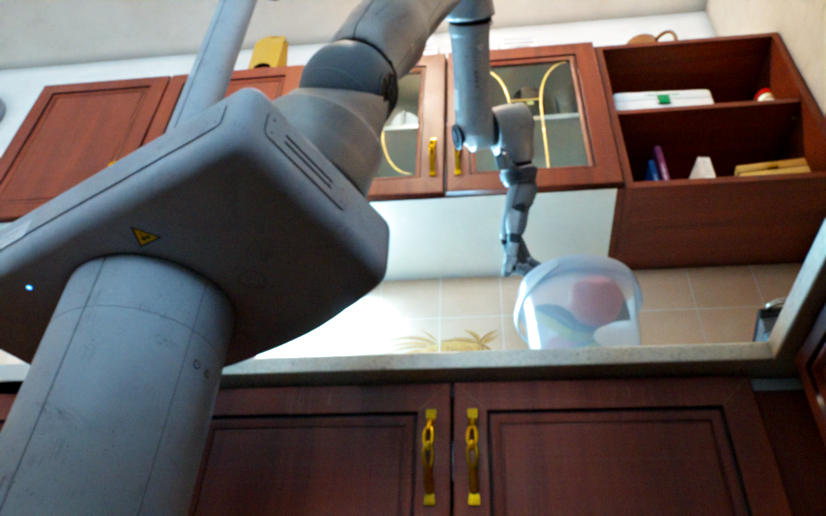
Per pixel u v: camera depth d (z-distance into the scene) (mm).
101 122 1948
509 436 937
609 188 1577
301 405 998
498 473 906
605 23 2512
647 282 1758
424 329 1745
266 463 953
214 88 918
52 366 605
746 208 1605
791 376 960
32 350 823
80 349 609
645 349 960
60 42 2686
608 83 1817
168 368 626
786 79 1788
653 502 860
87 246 673
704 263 1758
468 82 1148
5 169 1852
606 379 968
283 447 966
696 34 2406
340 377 1009
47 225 683
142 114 1939
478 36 1110
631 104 1825
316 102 723
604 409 945
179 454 606
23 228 713
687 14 2488
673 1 2462
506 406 959
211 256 678
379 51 816
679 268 1774
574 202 1612
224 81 943
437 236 1719
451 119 1768
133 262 672
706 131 1787
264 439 977
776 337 913
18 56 2742
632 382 960
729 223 1645
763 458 873
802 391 944
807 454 889
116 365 603
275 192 608
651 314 1696
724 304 1690
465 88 1155
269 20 2580
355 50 779
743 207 1603
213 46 964
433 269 1817
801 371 891
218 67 942
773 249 1708
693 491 863
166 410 607
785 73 1793
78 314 638
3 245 717
